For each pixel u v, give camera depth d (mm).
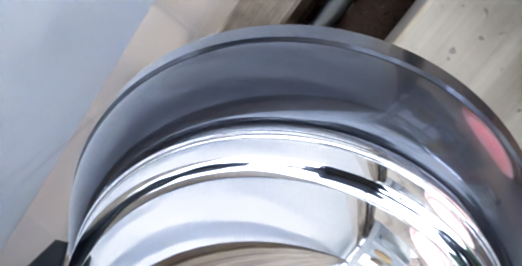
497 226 101
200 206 90
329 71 100
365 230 88
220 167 94
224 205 89
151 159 100
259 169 93
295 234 86
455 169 99
